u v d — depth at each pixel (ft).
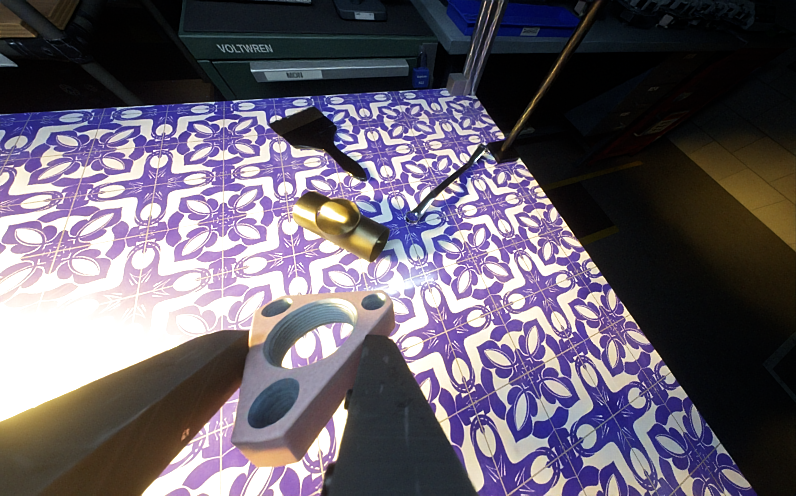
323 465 0.660
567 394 0.856
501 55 4.907
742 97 5.827
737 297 4.723
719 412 3.565
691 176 6.564
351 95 1.476
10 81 3.157
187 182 1.003
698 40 2.833
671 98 4.146
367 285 0.923
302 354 0.777
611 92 3.699
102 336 0.713
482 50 1.439
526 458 0.746
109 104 1.645
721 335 4.229
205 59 1.346
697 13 2.838
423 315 0.904
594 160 5.746
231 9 1.399
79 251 0.811
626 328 1.023
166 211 0.929
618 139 5.119
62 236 0.825
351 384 0.290
